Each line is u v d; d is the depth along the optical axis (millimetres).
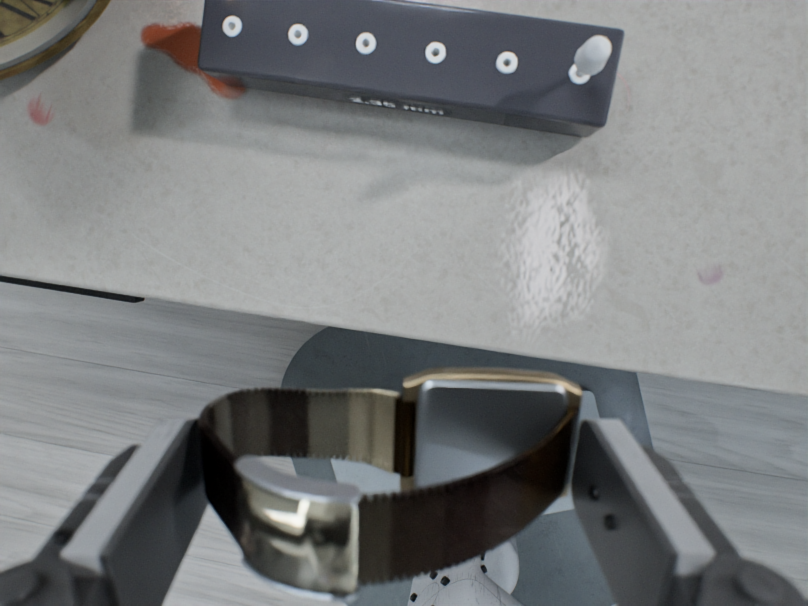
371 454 118
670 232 200
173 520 93
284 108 211
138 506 81
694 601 70
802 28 185
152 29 212
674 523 79
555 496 108
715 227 198
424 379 109
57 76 220
